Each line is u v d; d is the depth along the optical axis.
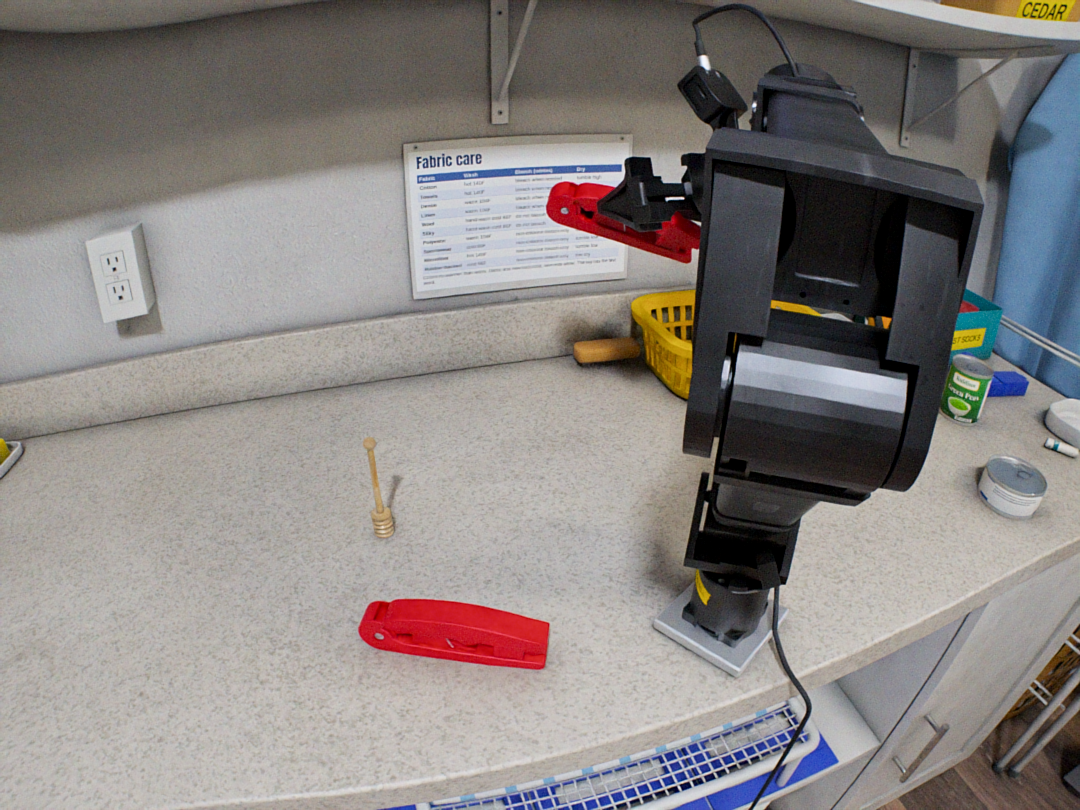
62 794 0.338
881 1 0.531
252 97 0.661
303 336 0.819
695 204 0.492
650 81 0.793
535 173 0.815
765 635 0.481
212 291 0.767
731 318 0.196
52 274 0.672
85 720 0.386
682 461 0.716
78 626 0.467
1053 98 0.865
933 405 0.181
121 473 0.681
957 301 0.169
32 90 0.566
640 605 0.531
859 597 0.523
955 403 0.773
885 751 0.804
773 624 0.470
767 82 0.323
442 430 0.774
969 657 0.696
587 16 0.725
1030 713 1.259
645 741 0.432
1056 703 0.965
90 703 0.400
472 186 0.800
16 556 0.537
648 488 0.674
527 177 0.815
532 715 0.436
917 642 0.743
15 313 0.676
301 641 0.488
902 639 0.495
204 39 0.603
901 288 0.175
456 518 0.632
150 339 0.767
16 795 0.337
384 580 0.555
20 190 0.610
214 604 0.514
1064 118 0.867
